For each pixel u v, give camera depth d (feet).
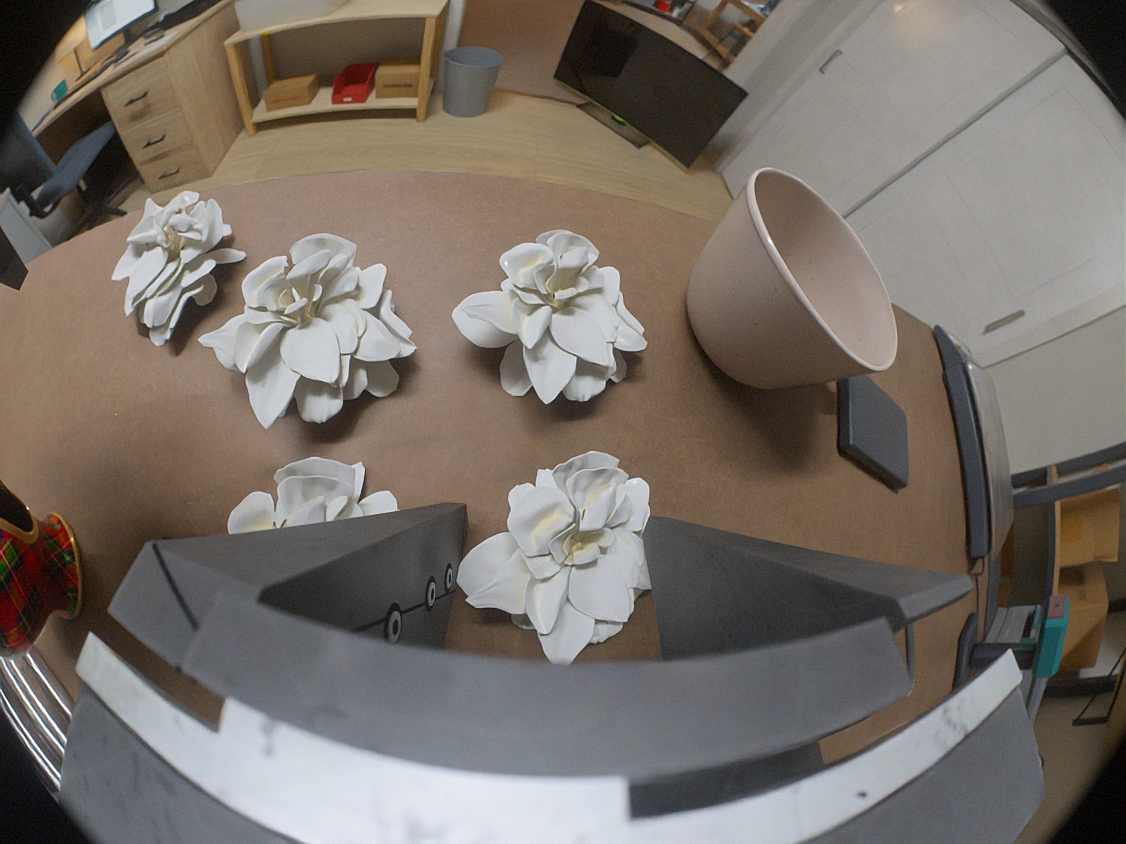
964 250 2.278
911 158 2.472
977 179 1.797
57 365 0.204
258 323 0.301
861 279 0.487
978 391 0.916
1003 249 1.783
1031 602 1.360
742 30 6.245
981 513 0.856
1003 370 1.964
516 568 0.347
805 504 0.597
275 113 3.055
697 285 0.512
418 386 0.437
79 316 0.237
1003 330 2.003
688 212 5.210
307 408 0.348
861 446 0.632
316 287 0.333
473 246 0.505
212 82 1.878
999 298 1.983
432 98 4.298
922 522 0.770
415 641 0.204
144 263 0.261
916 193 2.669
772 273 0.359
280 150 3.314
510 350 0.456
